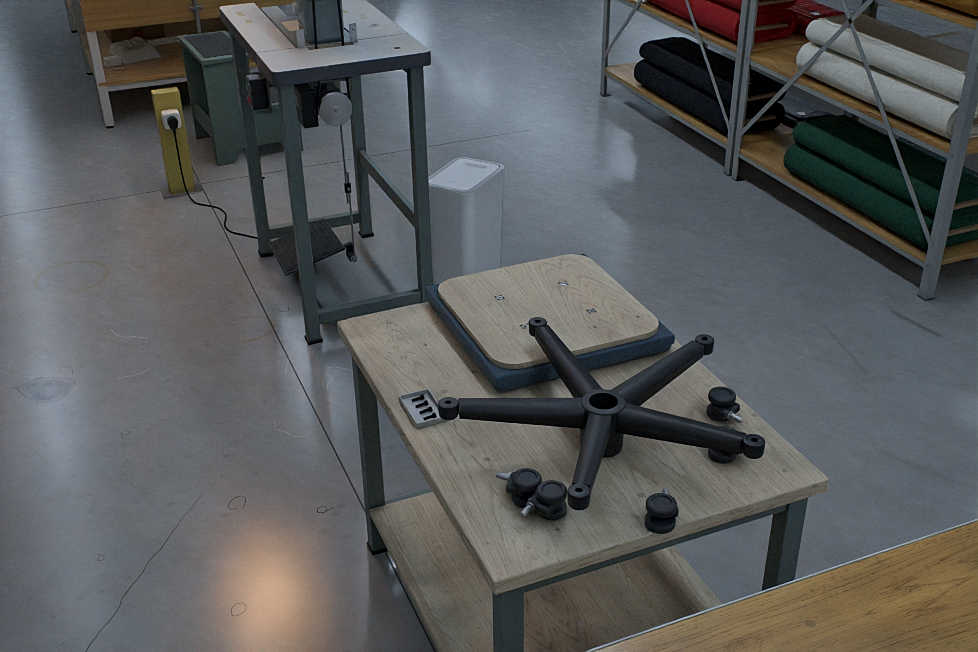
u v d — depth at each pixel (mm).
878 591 1491
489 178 3573
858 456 2947
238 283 3824
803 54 3978
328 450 2998
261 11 3532
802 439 3014
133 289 3796
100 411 3171
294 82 3030
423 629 2434
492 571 1702
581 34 6363
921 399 3171
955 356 3365
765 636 1424
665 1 4743
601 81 5424
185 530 2727
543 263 2462
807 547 2646
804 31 4435
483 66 5877
